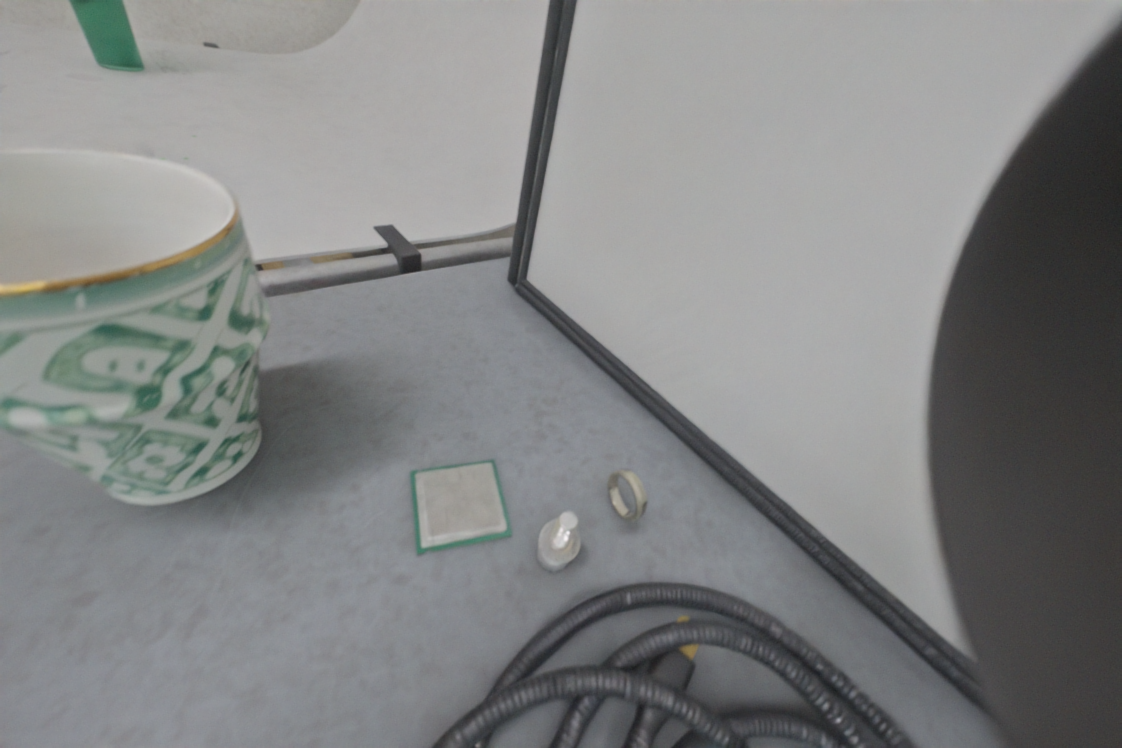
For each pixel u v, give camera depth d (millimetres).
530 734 130
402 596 150
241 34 1017
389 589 151
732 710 141
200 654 127
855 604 185
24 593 129
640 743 126
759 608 175
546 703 136
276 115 698
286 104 750
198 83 733
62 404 104
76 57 700
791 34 147
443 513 172
